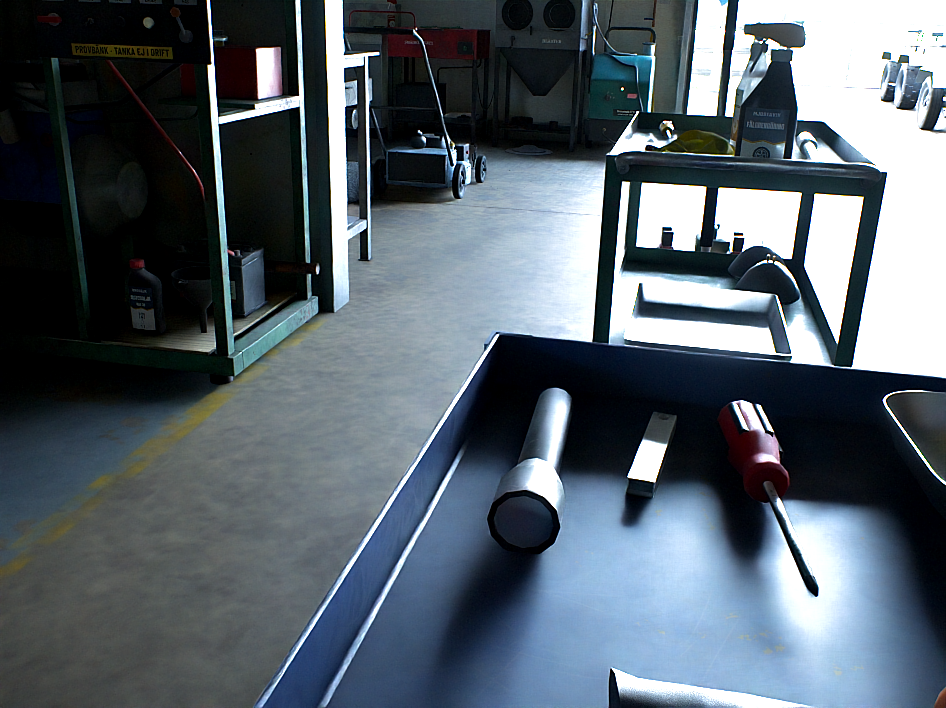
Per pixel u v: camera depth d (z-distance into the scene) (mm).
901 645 409
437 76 8164
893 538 494
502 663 390
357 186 5396
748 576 457
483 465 560
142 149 3383
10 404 2576
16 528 1974
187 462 2280
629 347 652
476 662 390
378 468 2279
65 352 2840
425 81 8349
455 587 441
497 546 476
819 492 540
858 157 1694
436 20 8145
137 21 2421
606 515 508
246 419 2527
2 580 1796
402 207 5306
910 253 4594
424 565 457
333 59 3169
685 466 567
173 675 1556
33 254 3642
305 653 342
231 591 1784
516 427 613
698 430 617
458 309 3517
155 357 2773
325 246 3350
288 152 3262
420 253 4312
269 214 3359
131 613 1711
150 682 1538
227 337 2708
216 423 2497
